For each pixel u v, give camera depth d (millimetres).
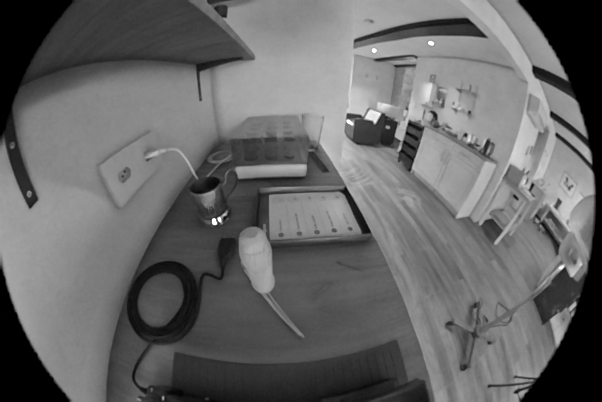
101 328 107
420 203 1930
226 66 582
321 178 521
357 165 2692
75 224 112
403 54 2264
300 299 238
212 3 334
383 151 3361
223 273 258
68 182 99
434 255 1285
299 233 336
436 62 1704
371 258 297
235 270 273
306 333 196
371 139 3493
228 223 361
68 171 98
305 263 291
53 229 69
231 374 140
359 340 184
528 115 571
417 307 931
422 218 1700
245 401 112
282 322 209
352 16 458
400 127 4043
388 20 1102
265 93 686
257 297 238
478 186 1371
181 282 237
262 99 702
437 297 958
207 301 223
